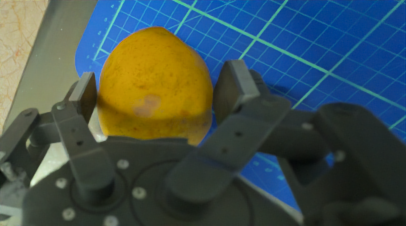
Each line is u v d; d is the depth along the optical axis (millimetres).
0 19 197
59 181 70
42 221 62
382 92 119
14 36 197
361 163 52
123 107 112
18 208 75
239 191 55
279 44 130
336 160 58
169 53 101
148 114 107
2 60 209
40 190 70
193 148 68
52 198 66
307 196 67
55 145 215
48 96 203
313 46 125
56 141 113
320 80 127
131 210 58
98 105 131
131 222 55
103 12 161
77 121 82
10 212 81
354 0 114
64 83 193
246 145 57
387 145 53
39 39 190
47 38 187
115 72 114
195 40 145
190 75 100
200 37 143
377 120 59
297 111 74
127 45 113
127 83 108
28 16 187
